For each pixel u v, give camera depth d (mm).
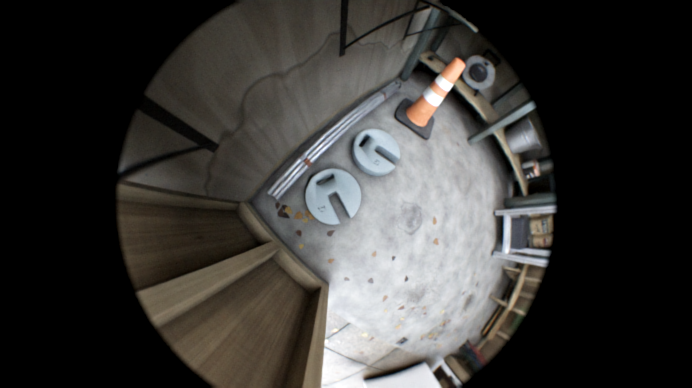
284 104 330
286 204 599
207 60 84
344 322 537
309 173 616
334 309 545
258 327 195
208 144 209
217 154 263
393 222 595
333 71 340
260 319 220
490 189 627
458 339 477
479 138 555
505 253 437
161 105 67
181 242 180
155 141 90
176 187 190
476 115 679
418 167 628
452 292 545
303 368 130
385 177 618
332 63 304
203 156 225
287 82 269
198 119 156
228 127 239
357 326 533
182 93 90
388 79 660
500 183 637
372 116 659
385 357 493
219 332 116
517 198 471
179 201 223
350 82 454
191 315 96
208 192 310
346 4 112
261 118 307
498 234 586
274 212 594
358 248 580
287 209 594
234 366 78
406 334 515
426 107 504
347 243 583
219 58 99
